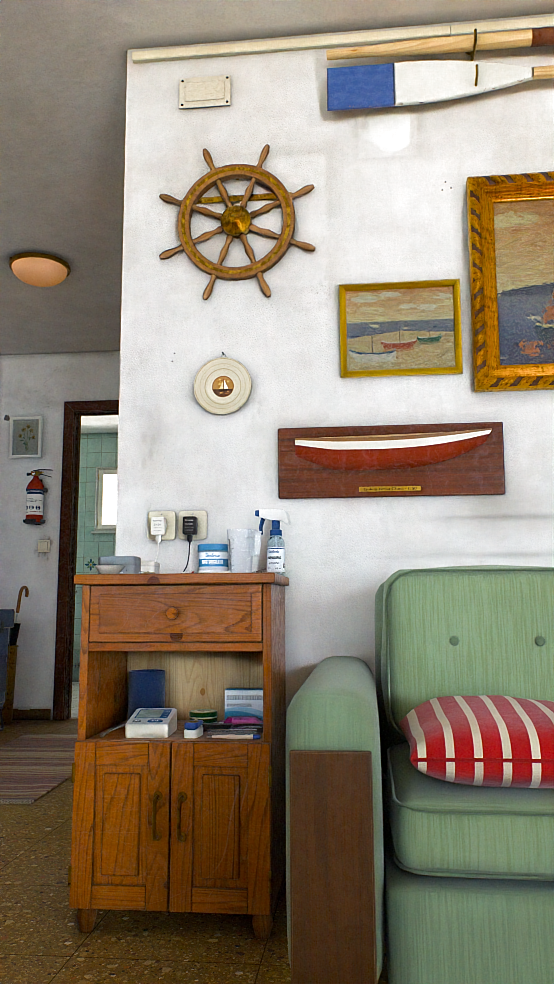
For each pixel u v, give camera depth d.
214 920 1.834
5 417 5.386
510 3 2.287
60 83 2.623
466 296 2.231
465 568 1.757
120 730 1.945
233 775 1.758
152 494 2.246
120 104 2.732
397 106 2.339
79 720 1.829
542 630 1.689
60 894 2.006
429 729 1.316
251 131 2.379
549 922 1.183
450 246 2.257
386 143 2.325
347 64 2.376
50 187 3.270
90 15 2.324
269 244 2.319
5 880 2.111
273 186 2.304
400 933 1.207
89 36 2.409
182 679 2.129
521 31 2.245
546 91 2.294
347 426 2.184
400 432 2.165
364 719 1.253
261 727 1.892
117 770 1.791
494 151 2.285
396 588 1.751
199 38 2.418
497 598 1.713
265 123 2.377
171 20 2.344
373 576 2.144
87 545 7.767
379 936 1.222
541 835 1.208
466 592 1.725
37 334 5.035
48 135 2.910
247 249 2.296
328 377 2.240
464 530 2.135
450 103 2.322
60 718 5.028
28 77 2.594
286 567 2.173
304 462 2.187
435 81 2.265
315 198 2.324
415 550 2.142
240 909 1.711
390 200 2.298
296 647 2.138
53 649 5.112
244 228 2.294
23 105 2.737
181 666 2.135
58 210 3.459
